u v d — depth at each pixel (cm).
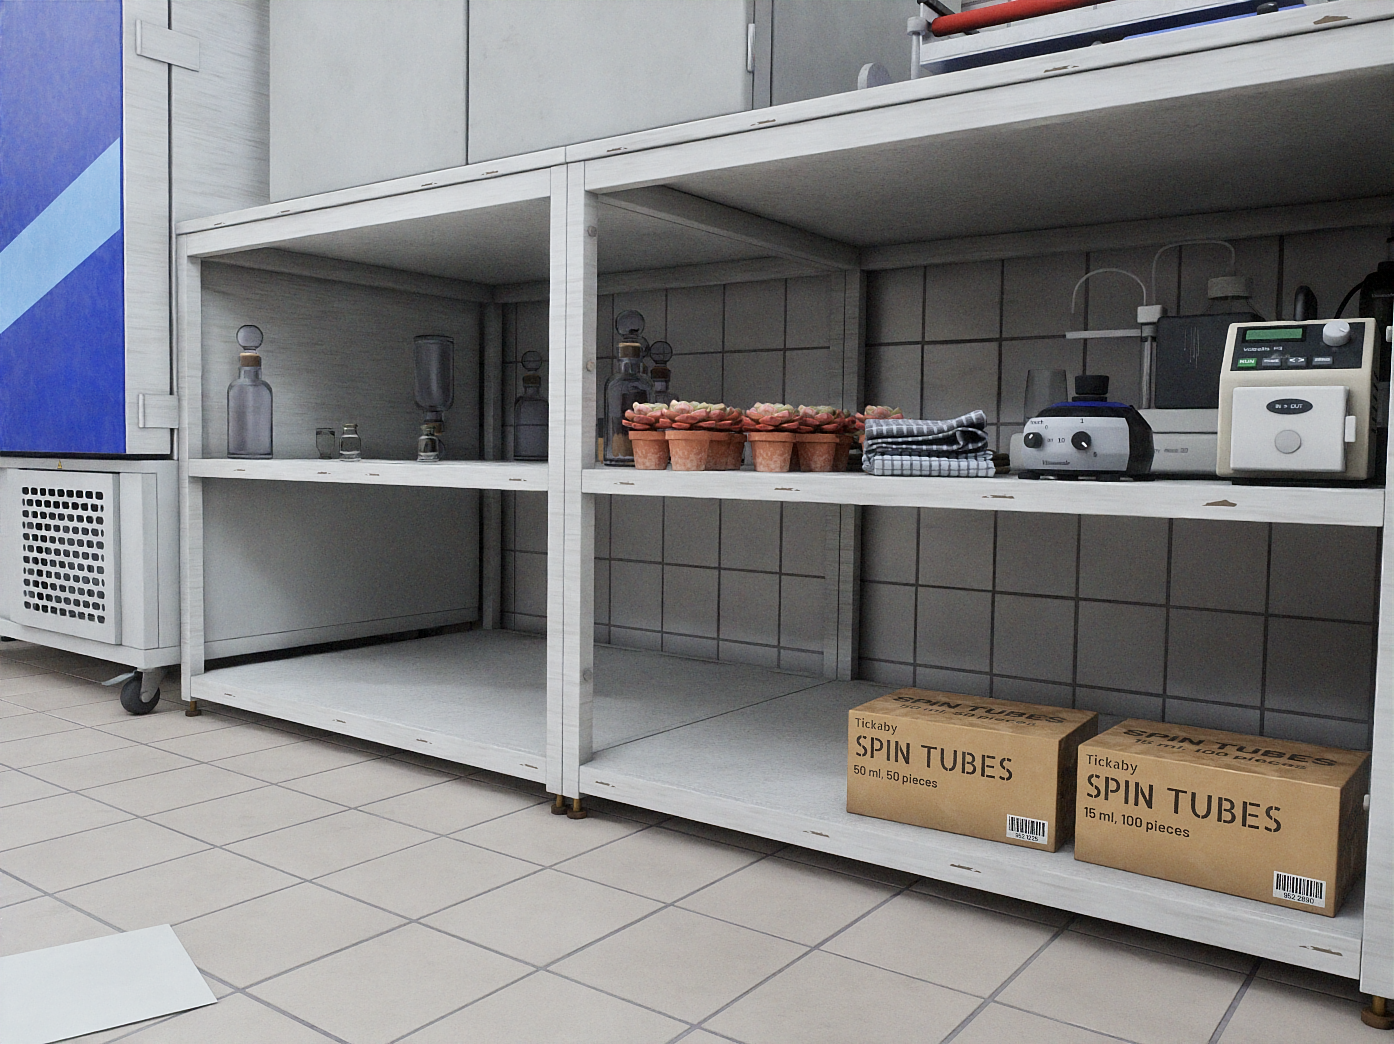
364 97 192.8
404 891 133.1
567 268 156.9
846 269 217.5
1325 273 175.8
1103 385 128.0
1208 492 110.2
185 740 199.7
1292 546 179.9
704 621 247.0
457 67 179.5
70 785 172.1
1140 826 119.6
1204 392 143.5
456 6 179.1
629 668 230.8
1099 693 198.4
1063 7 146.0
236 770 181.6
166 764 184.4
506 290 271.2
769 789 148.9
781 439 152.5
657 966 114.7
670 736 176.0
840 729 182.0
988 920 127.2
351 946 118.3
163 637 215.0
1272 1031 102.8
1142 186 164.3
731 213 182.7
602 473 154.7
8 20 228.5
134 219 207.0
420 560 263.8
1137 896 115.5
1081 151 146.2
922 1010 106.2
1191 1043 100.6
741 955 117.5
